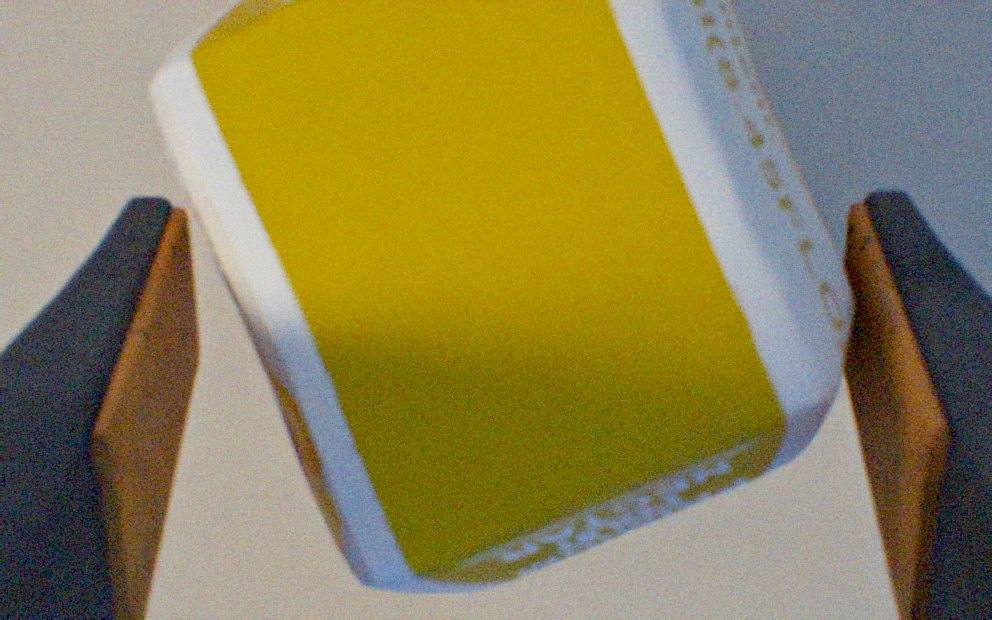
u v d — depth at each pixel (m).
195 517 0.252
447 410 0.146
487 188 0.145
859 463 0.244
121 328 0.148
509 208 0.145
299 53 0.146
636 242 0.144
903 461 0.144
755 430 0.144
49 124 0.251
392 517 0.147
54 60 0.251
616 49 0.143
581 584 0.248
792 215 0.150
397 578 0.147
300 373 0.147
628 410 0.145
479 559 0.148
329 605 0.251
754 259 0.143
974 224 0.241
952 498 0.133
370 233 0.146
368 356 0.146
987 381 0.138
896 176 0.242
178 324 0.162
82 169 0.251
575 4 0.144
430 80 0.145
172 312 0.160
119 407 0.139
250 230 0.147
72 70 0.251
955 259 0.156
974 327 0.145
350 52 0.145
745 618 0.246
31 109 0.251
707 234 0.143
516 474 0.146
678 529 0.246
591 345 0.145
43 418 0.135
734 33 0.156
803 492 0.245
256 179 0.146
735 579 0.246
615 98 0.144
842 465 0.244
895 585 0.148
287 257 0.146
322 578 0.251
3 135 0.252
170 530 0.252
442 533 0.146
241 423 0.251
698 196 0.143
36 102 0.251
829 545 0.245
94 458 0.136
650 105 0.143
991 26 0.240
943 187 0.241
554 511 0.146
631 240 0.144
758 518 0.245
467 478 0.146
